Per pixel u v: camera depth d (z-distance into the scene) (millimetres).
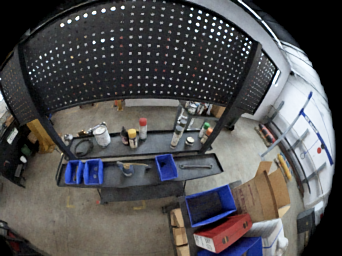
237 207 541
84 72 292
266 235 234
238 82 384
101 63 286
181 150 942
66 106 382
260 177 396
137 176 748
